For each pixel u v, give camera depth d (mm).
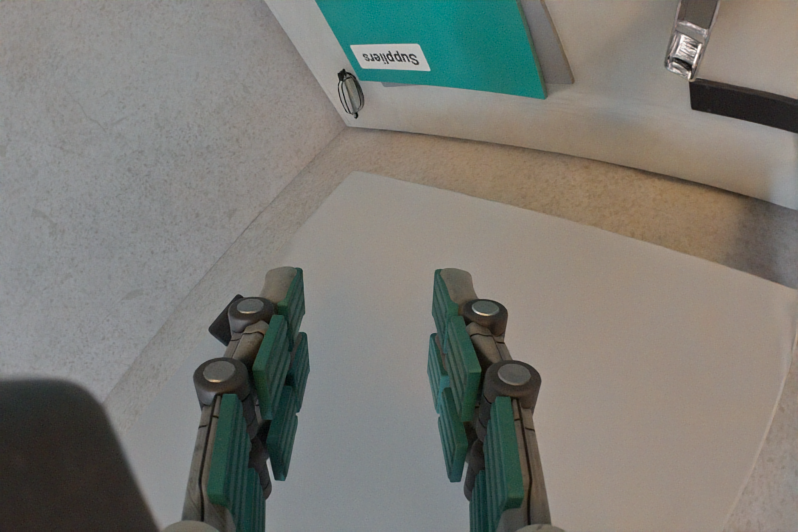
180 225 555
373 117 586
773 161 245
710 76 241
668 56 210
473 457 127
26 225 418
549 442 189
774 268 253
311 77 618
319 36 509
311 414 260
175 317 568
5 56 343
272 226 591
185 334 532
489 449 107
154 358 533
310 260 354
